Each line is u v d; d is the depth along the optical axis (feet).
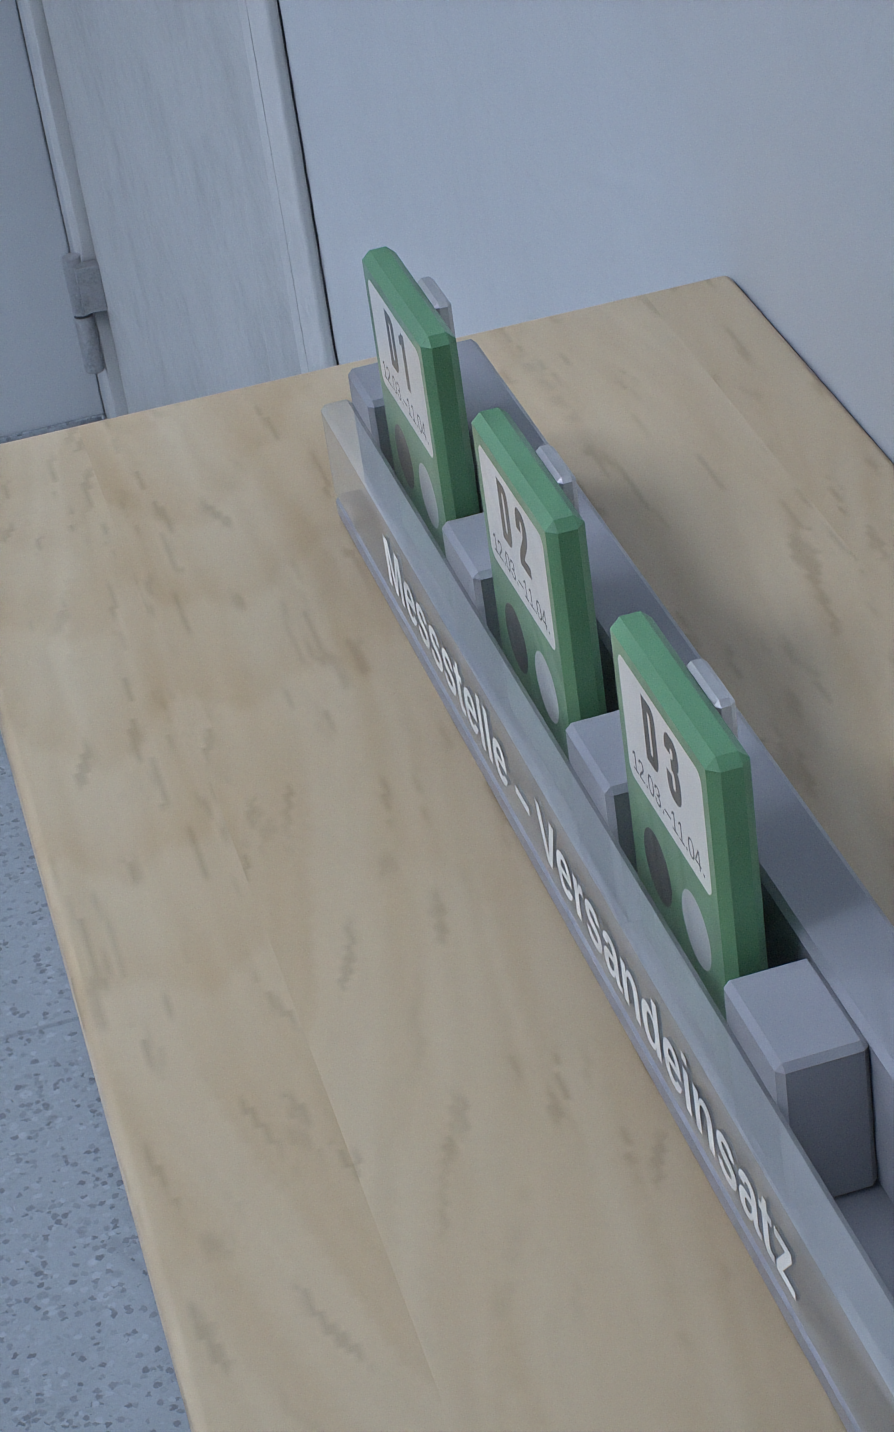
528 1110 1.366
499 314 2.858
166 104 5.235
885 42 1.658
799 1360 1.219
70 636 1.765
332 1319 1.271
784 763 1.568
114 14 5.699
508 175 2.668
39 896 7.071
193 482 1.904
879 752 1.566
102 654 1.743
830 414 1.875
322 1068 1.409
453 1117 1.369
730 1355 1.226
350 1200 1.331
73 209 7.553
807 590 1.706
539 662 1.501
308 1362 1.252
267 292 4.559
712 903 1.281
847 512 1.773
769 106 1.888
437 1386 1.232
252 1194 1.342
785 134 1.871
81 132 7.092
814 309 1.904
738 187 1.997
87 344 7.731
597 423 1.902
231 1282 1.297
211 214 5.001
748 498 1.801
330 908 1.512
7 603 1.806
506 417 1.501
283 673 1.702
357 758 1.621
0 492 1.924
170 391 6.542
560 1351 1.239
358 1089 1.393
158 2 4.975
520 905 1.495
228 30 4.255
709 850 1.262
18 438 8.495
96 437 1.972
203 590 1.790
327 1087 1.397
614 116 2.262
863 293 1.802
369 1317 1.269
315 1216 1.325
